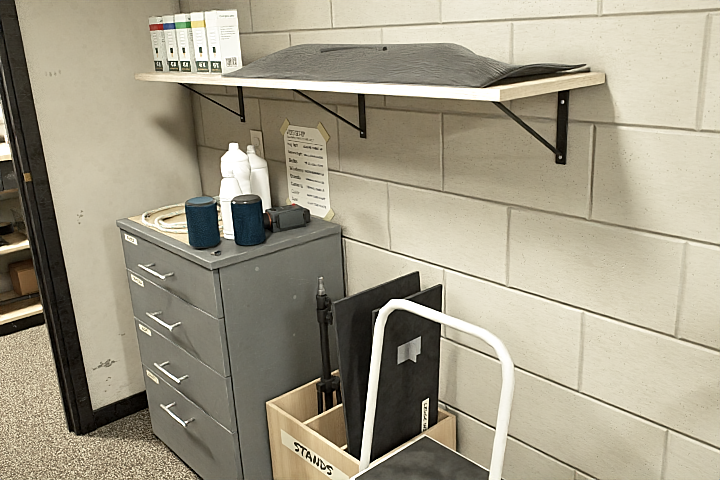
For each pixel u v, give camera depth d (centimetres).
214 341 186.7
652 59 123.0
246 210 183.4
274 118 219.5
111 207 247.2
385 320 150.9
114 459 239.9
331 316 189.0
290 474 194.3
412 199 179.3
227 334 184.3
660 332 134.3
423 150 172.0
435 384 177.8
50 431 259.2
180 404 217.7
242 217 184.0
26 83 219.1
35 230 231.3
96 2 230.0
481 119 155.7
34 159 225.1
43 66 222.9
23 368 310.5
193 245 186.5
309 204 215.6
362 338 168.4
